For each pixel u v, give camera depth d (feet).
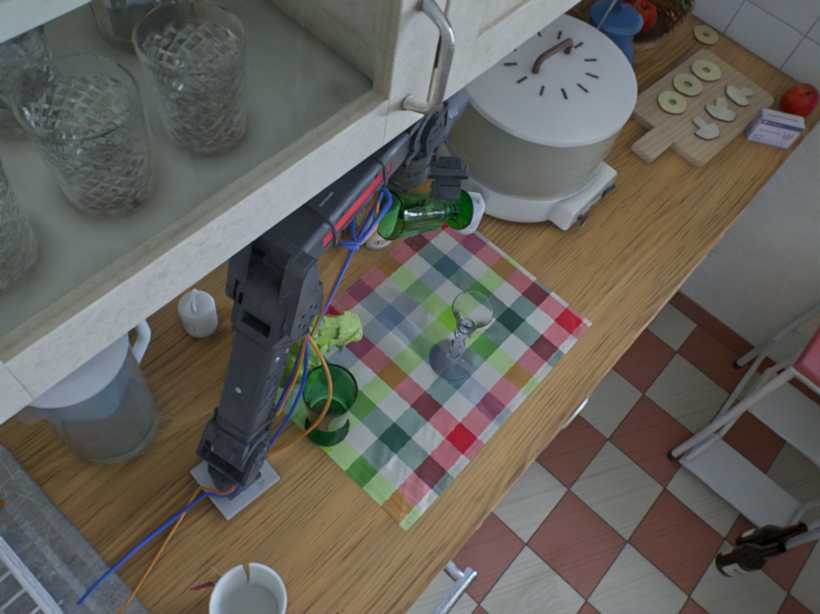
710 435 6.663
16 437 3.189
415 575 3.137
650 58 5.117
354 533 3.189
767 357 7.133
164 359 3.468
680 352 7.326
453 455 3.432
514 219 4.147
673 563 6.232
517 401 3.622
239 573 2.809
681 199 4.479
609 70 3.812
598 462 6.598
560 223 4.129
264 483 3.211
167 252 1.539
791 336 6.787
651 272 4.159
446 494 3.335
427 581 3.132
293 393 3.472
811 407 6.149
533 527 6.212
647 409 6.944
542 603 5.909
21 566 2.873
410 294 3.847
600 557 6.166
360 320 3.724
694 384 7.161
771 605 6.174
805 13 4.902
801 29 4.984
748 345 7.195
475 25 1.956
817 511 6.670
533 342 3.806
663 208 4.420
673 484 6.596
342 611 3.024
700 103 4.864
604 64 3.822
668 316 7.529
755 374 7.323
